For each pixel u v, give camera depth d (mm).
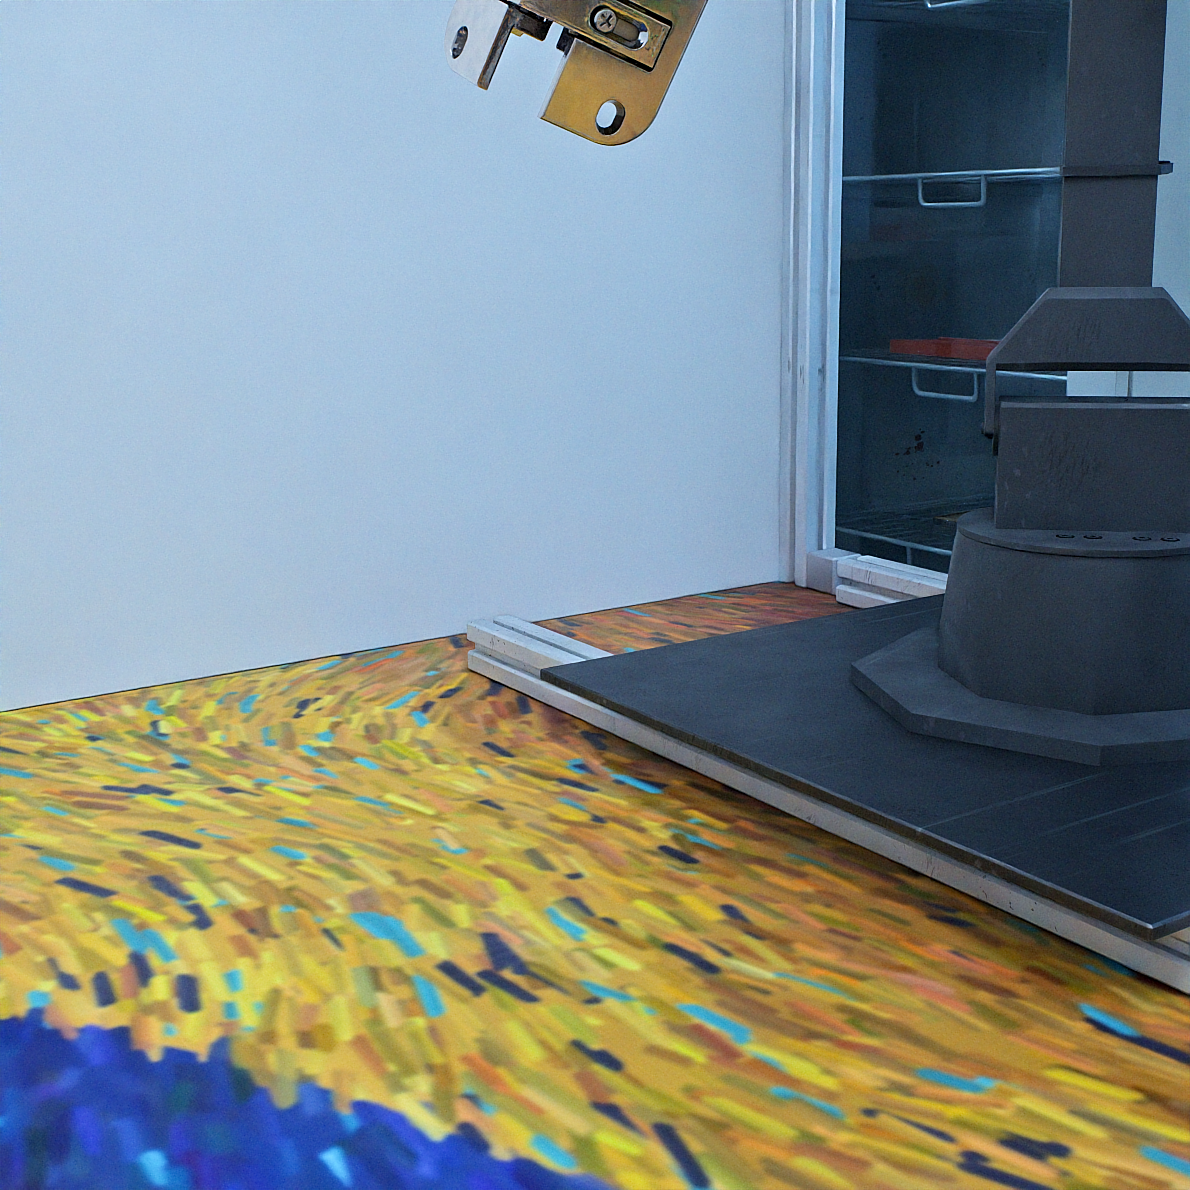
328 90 931
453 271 996
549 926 612
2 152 841
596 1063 512
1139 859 574
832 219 1115
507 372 1030
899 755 688
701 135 1079
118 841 703
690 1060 513
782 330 1144
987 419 744
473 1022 539
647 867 666
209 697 916
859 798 638
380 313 975
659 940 598
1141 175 717
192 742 836
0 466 869
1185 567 704
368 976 573
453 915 623
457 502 1027
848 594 1105
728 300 1116
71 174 862
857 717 741
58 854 689
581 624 1069
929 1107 484
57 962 588
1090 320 726
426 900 637
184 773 789
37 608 894
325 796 754
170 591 934
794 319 1137
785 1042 523
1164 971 555
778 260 1134
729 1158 459
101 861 681
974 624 741
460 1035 531
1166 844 587
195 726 863
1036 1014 539
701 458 1128
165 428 915
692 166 1079
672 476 1117
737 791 753
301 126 927
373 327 974
